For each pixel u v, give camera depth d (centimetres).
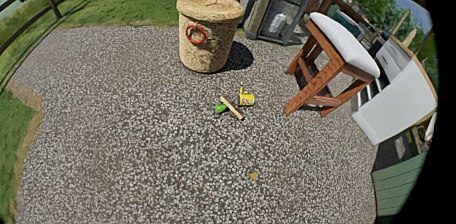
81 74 90.8
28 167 34.1
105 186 47.2
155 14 161.3
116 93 84.2
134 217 40.1
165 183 54.4
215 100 88.2
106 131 66.8
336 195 41.3
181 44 90.8
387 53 51.2
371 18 1724.3
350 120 80.5
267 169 60.8
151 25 141.8
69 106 71.6
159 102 83.7
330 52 49.3
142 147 64.8
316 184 50.6
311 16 63.9
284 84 102.5
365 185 36.4
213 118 80.1
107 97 81.3
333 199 40.1
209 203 49.4
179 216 44.0
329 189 45.9
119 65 100.5
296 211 41.9
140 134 69.4
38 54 102.5
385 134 45.5
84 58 102.8
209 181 56.9
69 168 46.9
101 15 161.9
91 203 38.7
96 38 123.3
